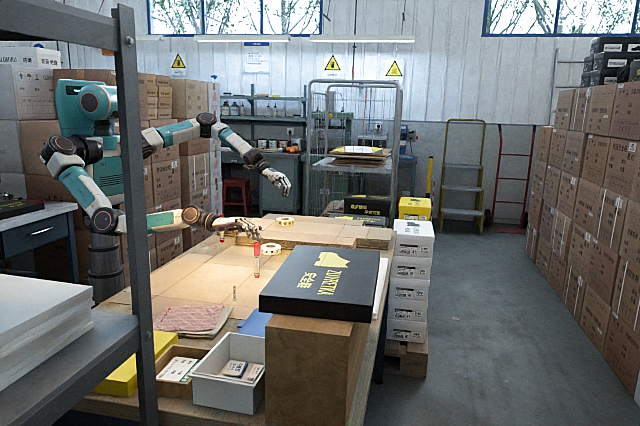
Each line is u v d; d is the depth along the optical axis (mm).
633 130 2504
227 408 898
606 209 2776
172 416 892
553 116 5501
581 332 3013
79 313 664
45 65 2882
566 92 3724
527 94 5506
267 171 2111
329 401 827
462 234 5288
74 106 1836
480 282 3835
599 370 2574
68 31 543
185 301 1379
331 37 5372
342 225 2146
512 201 5793
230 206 6372
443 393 2326
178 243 3840
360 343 1009
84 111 1751
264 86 6126
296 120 5861
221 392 893
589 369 2581
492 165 5747
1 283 686
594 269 2900
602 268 2782
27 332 583
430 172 4132
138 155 693
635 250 2385
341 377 811
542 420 2144
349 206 3318
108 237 1983
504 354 2714
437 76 5665
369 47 5750
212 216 1580
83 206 1652
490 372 2524
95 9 6367
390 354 2457
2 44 6752
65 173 1670
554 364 2622
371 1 5628
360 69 5829
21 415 519
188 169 3907
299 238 1918
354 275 977
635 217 2411
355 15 5633
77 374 604
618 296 2560
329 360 809
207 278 1564
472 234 5300
